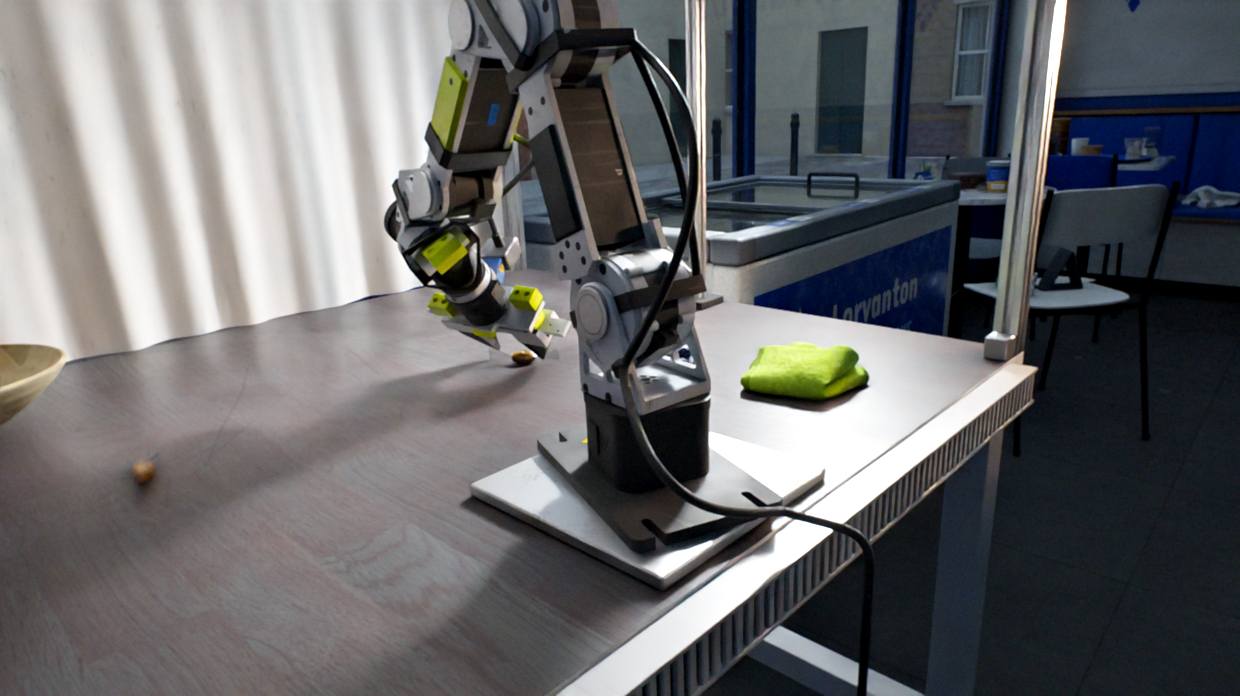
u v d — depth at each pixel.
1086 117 4.594
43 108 1.026
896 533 2.040
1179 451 2.424
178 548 0.601
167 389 0.965
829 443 0.733
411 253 0.827
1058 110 4.751
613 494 0.609
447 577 0.548
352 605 0.521
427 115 1.443
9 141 1.013
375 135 1.357
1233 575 1.806
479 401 0.879
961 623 1.056
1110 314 3.906
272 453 0.765
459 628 0.493
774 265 1.460
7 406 0.788
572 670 0.452
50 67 1.018
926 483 0.723
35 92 1.018
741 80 2.724
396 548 0.587
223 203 1.197
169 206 1.149
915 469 0.700
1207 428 2.576
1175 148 4.346
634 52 0.610
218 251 1.214
